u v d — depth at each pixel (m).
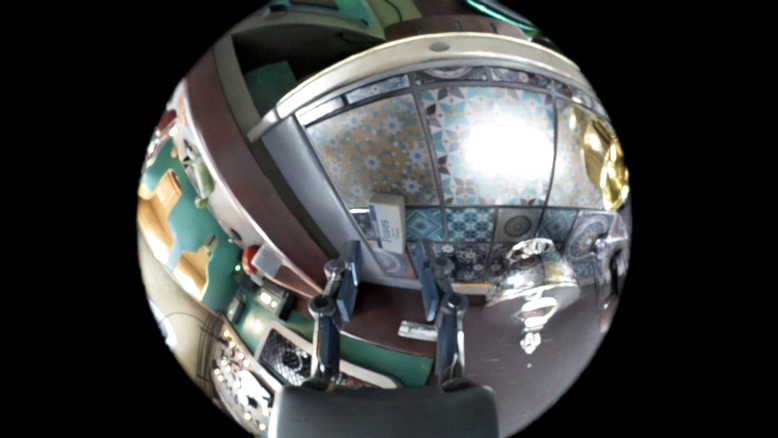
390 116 0.111
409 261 0.241
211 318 0.328
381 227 0.178
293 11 0.099
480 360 0.175
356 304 0.314
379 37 0.444
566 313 0.141
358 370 0.192
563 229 0.114
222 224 0.375
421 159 0.129
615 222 0.054
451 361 0.055
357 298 0.323
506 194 0.122
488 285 0.228
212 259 0.382
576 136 0.054
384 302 0.301
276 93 0.253
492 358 0.168
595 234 0.088
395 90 0.096
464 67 0.068
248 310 0.383
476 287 0.243
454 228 0.170
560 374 0.066
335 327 0.083
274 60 0.272
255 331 0.325
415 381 0.191
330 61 0.609
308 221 0.264
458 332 0.072
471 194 0.136
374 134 0.125
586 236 0.099
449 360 0.056
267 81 0.221
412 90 0.093
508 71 0.056
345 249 0.132
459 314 0.078
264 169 0.188
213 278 0.374
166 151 0.147
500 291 0.124
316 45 0.323
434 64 0.075
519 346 0.159
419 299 0.285
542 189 0.102
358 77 0.082
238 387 0.171
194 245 0.315
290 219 0.207
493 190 0.125
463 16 0.121
